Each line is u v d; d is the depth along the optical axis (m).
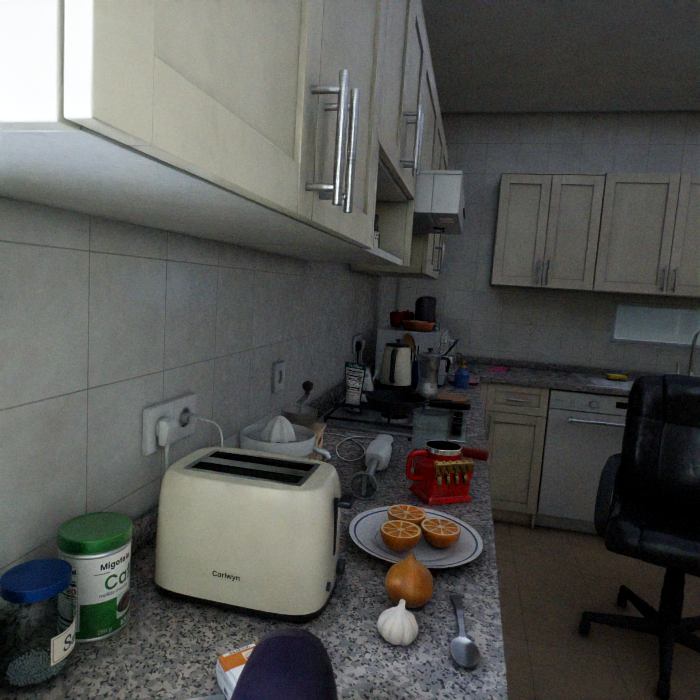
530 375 3.360
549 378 3.284
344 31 0.766
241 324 1.299
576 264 3.283
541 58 2.755
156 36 0.343
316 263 1.867
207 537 0.761
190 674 0.645
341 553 0.961
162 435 0.953
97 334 0.798
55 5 0.280
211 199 0.532
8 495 0.665
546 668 2.021
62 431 0.746
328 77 0.684
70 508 0.775
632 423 2.405
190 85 0.372
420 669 0.679
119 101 0.302
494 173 3.648
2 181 0.504
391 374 2.442
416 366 2.617
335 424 1.829
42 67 0.285
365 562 0.935
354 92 0.665
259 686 0.481
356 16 0.824
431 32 2.556
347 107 0.617
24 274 0.659
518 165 3.609
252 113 0.492
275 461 0.865
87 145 0.336
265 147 0.508
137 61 0.314
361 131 0.924
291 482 0.802
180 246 1.001
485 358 3.755
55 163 0.401
